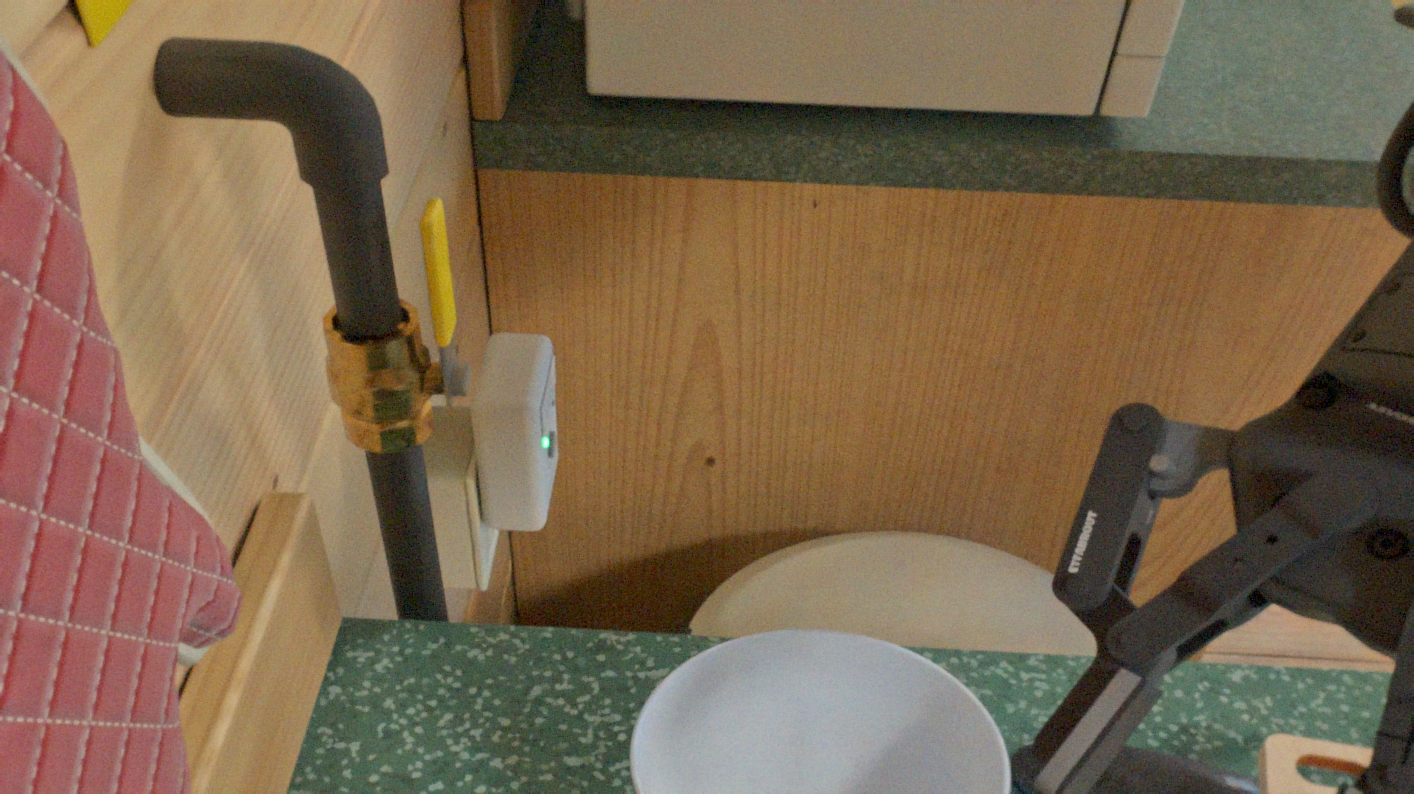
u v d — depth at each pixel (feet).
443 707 1.926
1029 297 3.359
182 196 1.517
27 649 0.910
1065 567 1.172
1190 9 3.552
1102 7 2.869
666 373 3.608
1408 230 1.172
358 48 2.162
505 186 3.199
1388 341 1.072
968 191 3.144
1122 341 3.446
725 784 1.789
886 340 3.484
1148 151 3.041
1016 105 3.048
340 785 1.832
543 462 2.714
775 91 3.054
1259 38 3.443
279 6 1.785
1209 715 1.942
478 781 1.840
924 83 3.020
